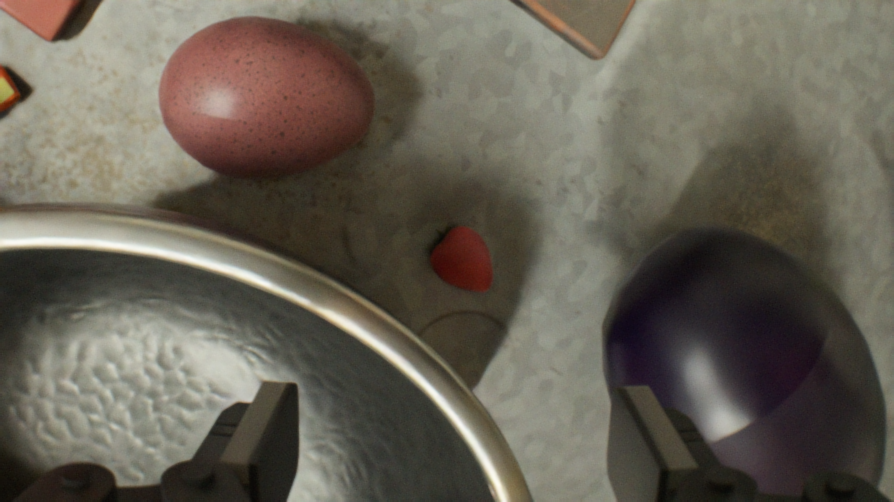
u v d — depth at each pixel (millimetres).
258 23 259
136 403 276
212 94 243
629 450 128
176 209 292
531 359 322
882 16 380
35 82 282
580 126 333
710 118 349
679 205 342
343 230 307
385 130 313
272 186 301
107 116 288
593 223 332
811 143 363
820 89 366
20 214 162
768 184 355
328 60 260
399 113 315
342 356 262
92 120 287
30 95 282
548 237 327
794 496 101
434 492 246
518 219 324
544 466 321
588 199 332
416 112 316
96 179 285
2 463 258
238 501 100
